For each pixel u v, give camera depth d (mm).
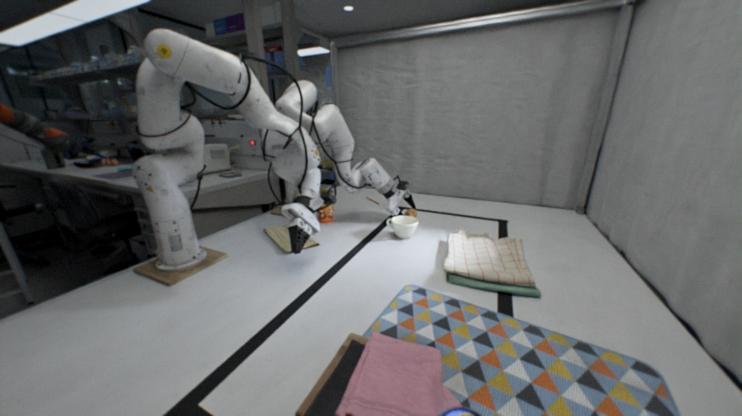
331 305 611
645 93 824
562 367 449
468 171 1389
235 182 1678
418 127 1427
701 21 615
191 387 426
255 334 530
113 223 1809
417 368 432
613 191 939
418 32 1270
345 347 474
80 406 399
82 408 396
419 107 1397
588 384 420
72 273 2212
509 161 1291
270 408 393
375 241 929
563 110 1153
